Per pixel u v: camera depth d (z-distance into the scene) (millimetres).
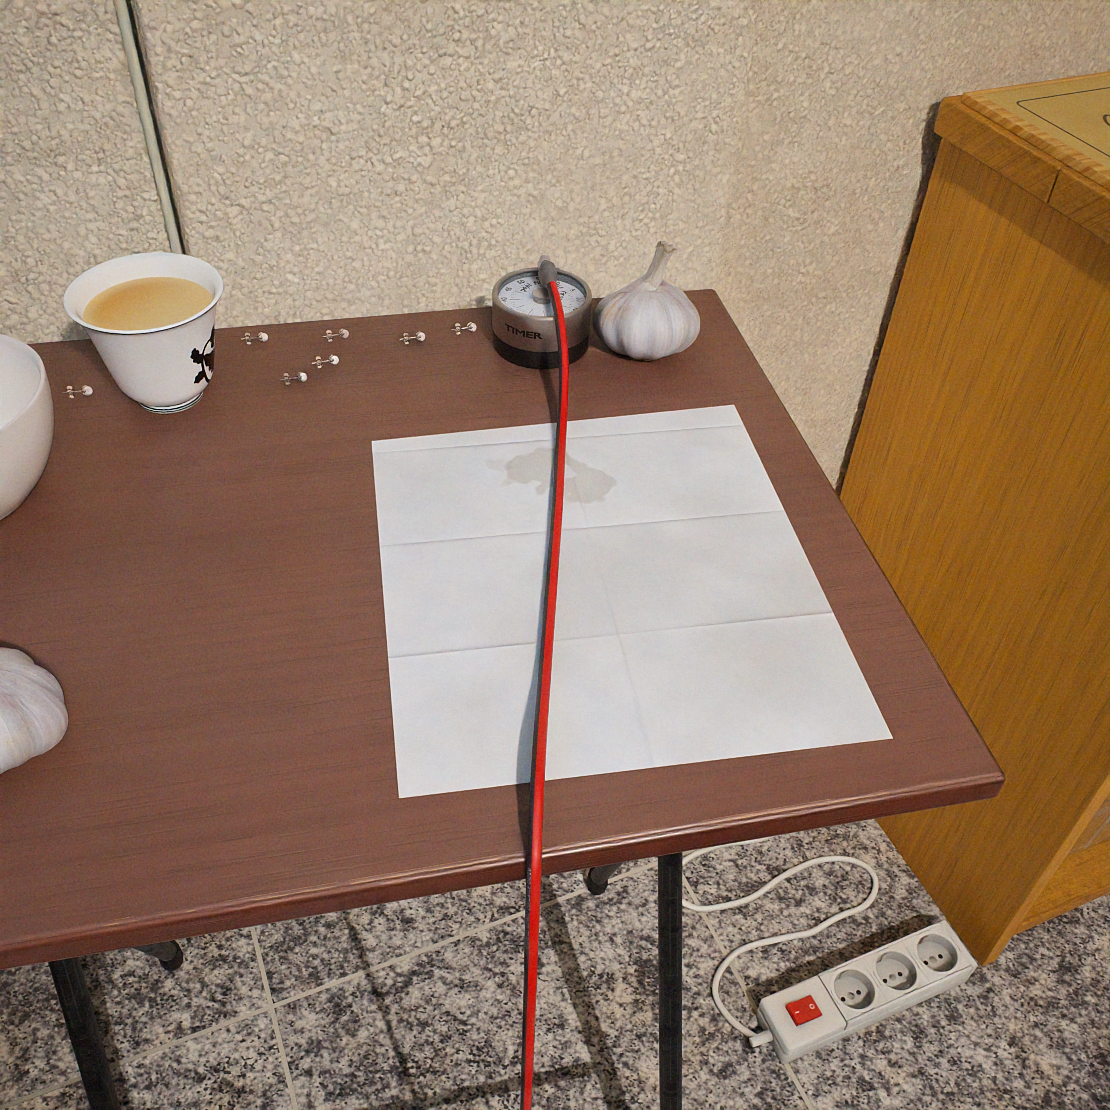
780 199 921
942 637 1097
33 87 647
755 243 942
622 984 1151
